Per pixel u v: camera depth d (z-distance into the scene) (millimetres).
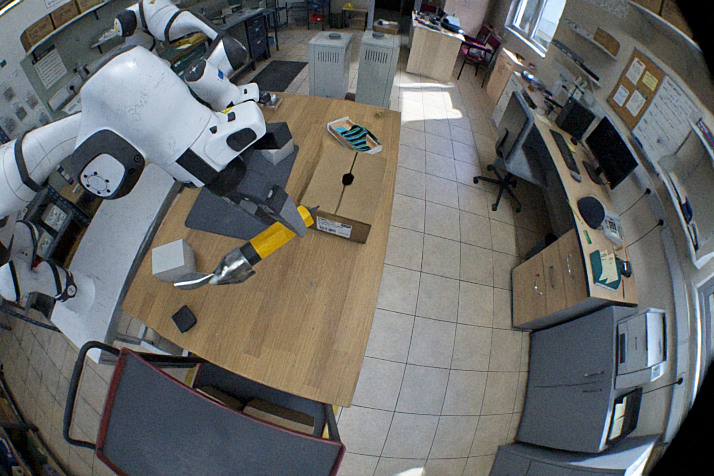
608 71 755
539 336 1070
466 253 1560
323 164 731
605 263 607
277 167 876
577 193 927
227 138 235
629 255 678
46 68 805
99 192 205
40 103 872
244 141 247
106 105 151
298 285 654
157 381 502
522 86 1709
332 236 732
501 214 1732
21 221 355
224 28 2023
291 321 602
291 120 1033
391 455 902
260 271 675
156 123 185
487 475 694
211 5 2211
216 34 506
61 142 224
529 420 776
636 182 657
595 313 664
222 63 535
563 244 933
